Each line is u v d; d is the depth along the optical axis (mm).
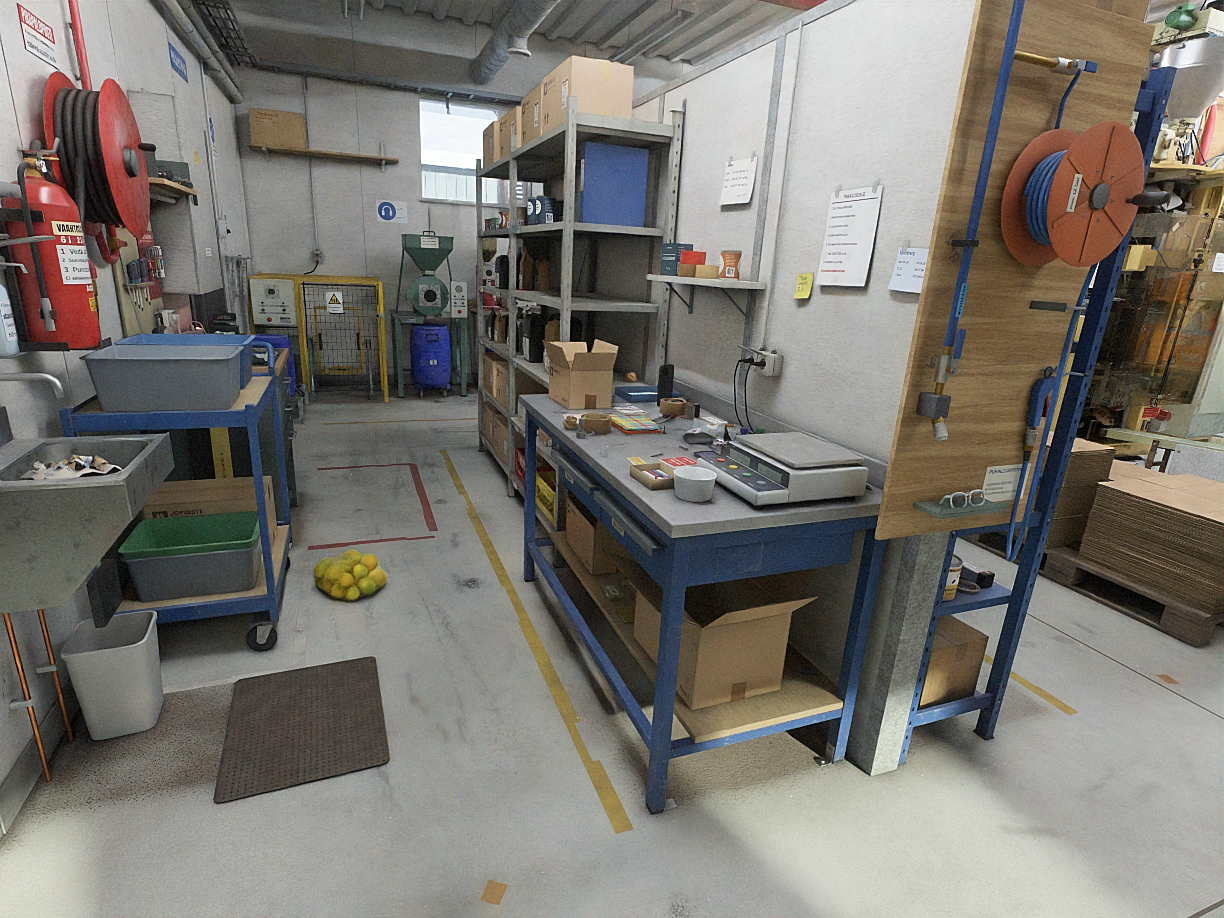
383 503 3775
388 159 6247
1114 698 2342
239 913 1424
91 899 1437
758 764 1936
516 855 1598
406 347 7114
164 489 2540
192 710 2030
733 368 2470
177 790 1733
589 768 1885
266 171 6181
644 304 2965
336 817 1677
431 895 1487
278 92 6033
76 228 1785
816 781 1884
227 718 2004
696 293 2696
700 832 1692
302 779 1786
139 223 2313
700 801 1790
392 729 1996
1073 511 3256
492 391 4350
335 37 6064
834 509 1610
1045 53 1353
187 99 4079
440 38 6368
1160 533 2838
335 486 4002
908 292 1675
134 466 1560
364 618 2588
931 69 1569
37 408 1892
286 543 2680
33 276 1740
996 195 1418
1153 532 2863
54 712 1858
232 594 2284
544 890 1514
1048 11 1325
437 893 1493
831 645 2043
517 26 4953
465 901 1478
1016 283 1516
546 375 3222
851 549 1766
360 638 2454
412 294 6305
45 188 1716
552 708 2129
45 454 1694
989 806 1828
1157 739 2140
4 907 1409
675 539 1495
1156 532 2853
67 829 1602
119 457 1785
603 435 2163
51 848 1550
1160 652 2659
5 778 1605
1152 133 1565
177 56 3881
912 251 1650
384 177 6551
